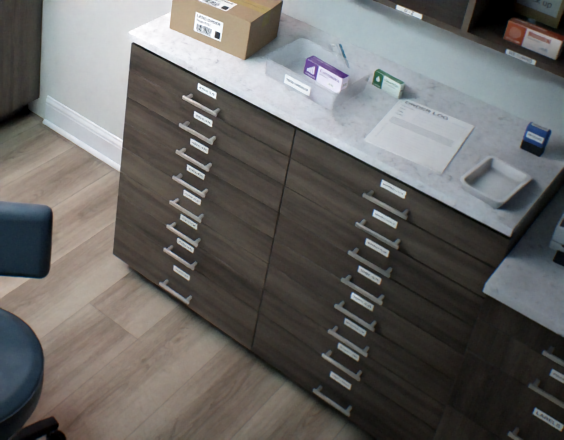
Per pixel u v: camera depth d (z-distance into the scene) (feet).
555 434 7.133
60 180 12.239
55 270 10.765
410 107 8.414
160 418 9.106
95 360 9.662
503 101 8.521
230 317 9.669
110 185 12.245
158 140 9.516
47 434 8.660
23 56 12.690
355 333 8.552
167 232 9.906
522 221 7.224
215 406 9.293
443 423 7.851
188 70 8.798
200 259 9.687
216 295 9.704
